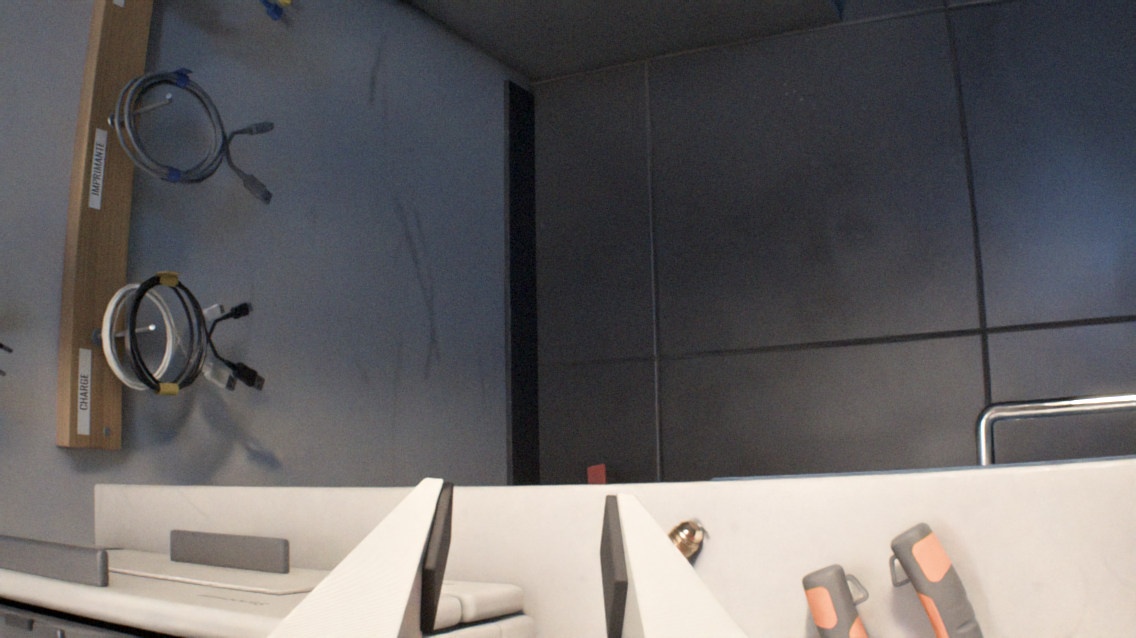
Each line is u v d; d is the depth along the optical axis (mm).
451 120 1395
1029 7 1267
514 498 549
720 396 1408
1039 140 1248
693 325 1437
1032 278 1236
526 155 1559
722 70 1461
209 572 518
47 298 794
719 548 495
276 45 1080
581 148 1550
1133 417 1158
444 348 1339
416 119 1319
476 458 1385
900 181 1328
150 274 903
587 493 530
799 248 1381
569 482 1495
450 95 1397
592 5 1337
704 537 500
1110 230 1195
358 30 1216
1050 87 1246
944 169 1302
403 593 133
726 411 1401
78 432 789
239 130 950
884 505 462
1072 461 450
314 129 1133
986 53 1290
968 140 1291
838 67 1383
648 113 1507
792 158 1399
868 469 1305
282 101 1086
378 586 135
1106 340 1184
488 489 557
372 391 1196
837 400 1334
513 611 517
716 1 1327
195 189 962
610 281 1503
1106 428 1173
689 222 1458
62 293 803
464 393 1373
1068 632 416
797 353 1366
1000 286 1254
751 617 484
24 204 776
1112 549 412
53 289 800
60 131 813
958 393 1264
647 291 1475
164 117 927
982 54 1292
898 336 1307
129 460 862
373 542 149
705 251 1442
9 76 762
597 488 529
